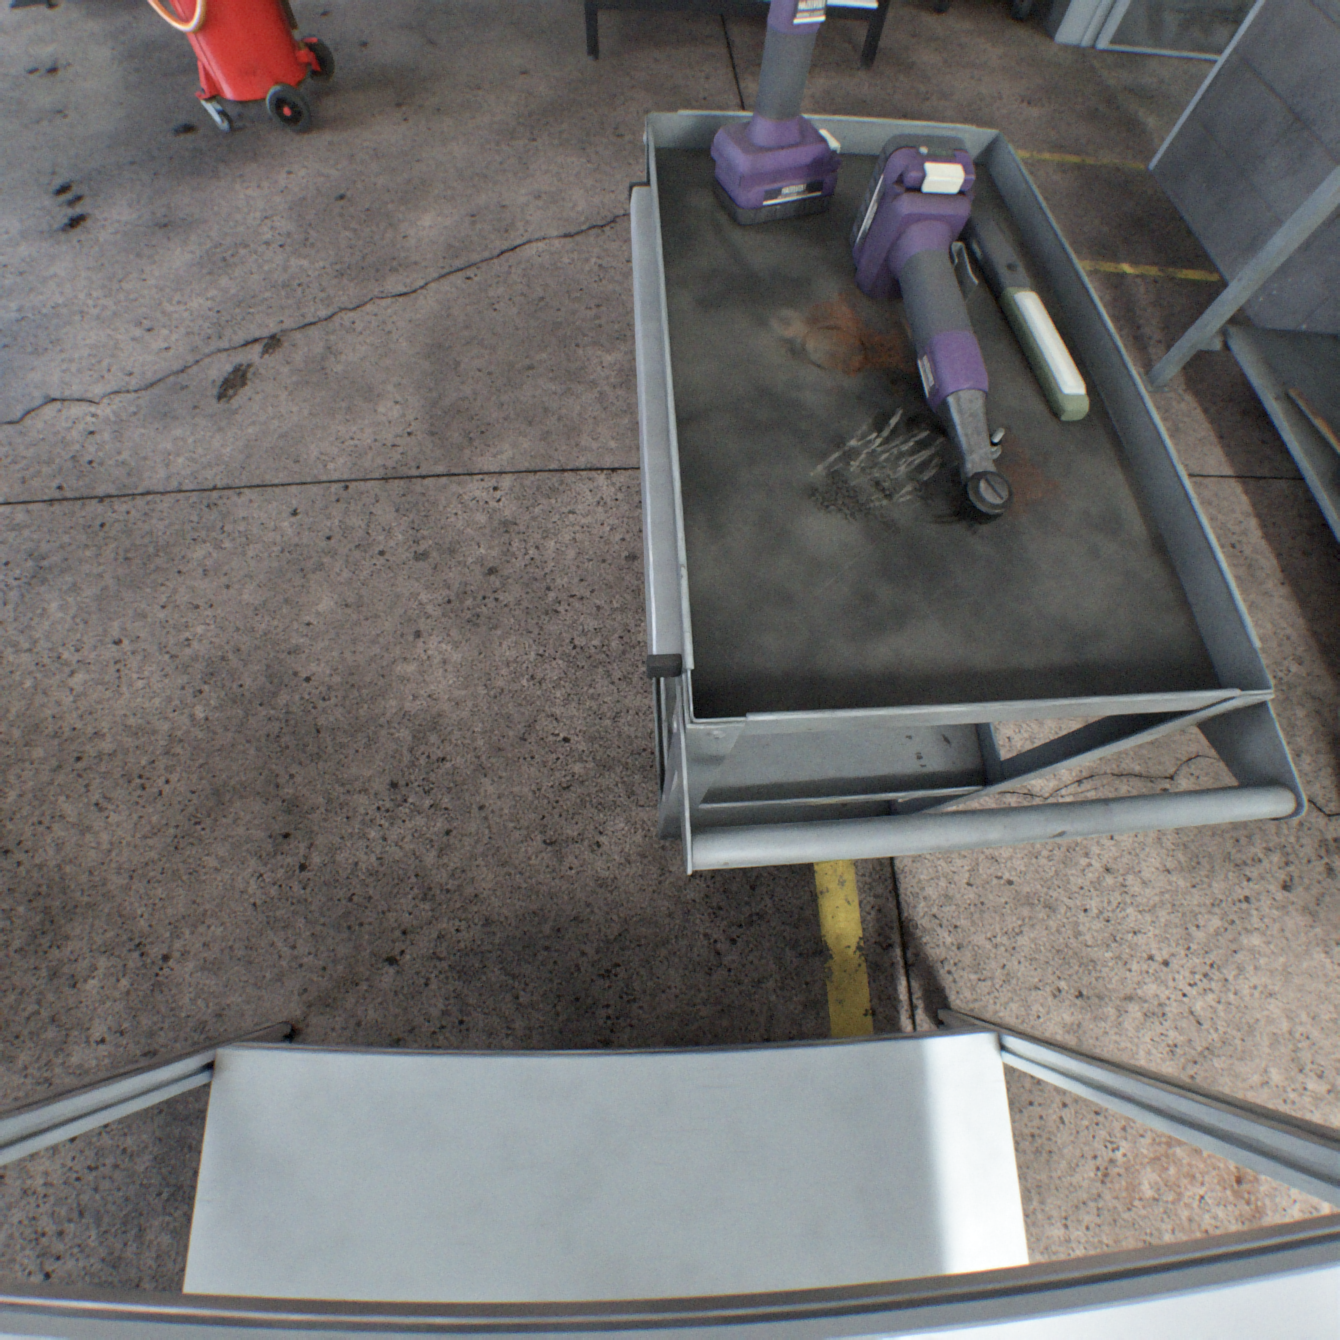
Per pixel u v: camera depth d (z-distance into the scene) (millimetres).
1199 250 2015
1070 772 1263
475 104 2185
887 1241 764
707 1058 850
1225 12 2483
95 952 1064
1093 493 493
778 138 546
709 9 2189
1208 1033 1071
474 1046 1042
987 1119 823
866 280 551
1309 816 1237
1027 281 563
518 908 1135
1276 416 1425
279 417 1559
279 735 1240
